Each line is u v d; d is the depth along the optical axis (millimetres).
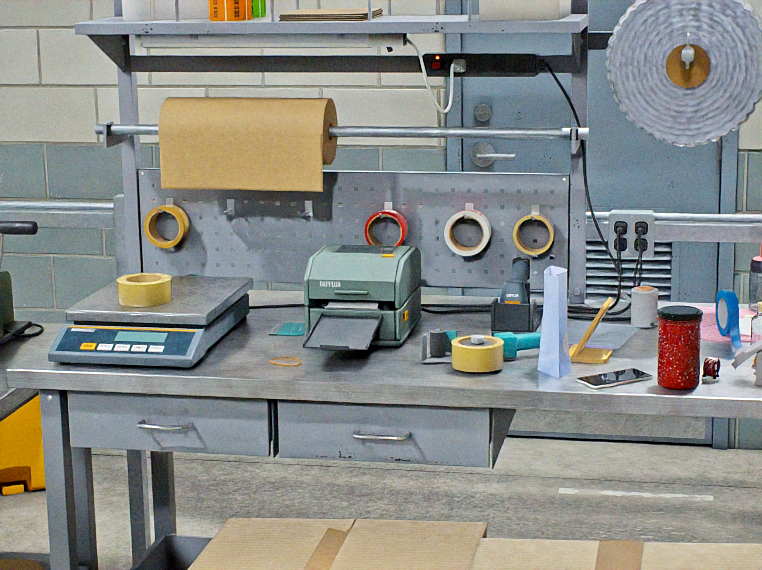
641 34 3236
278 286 5648
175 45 3528
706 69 3211
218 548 1836
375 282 3297
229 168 3581
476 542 1810
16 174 5748
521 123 5359
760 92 3212
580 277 3677
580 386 3036
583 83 3579
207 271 3856
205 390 3150
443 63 3592
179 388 3160
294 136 3535
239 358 3274
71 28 5594
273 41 3479
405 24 3377
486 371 3116
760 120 5200
